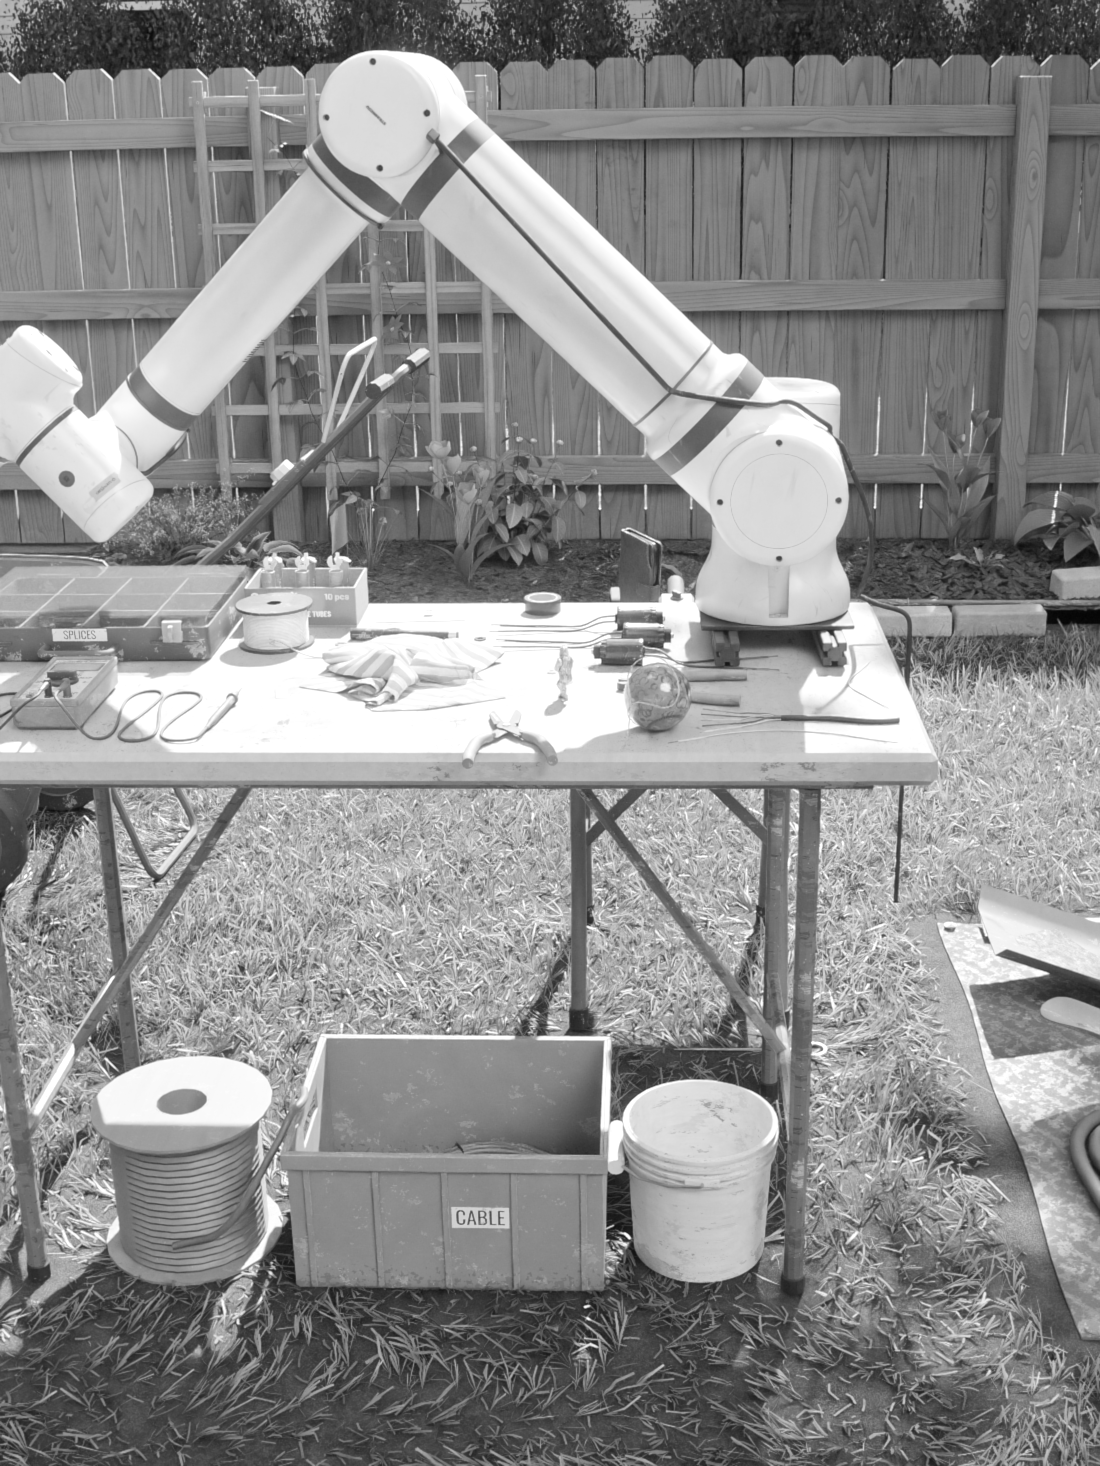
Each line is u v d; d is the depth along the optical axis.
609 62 5.340
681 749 1.963
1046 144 5.277
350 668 2.191
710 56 11.090
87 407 5.759
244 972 3.090
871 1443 1.991
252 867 3.507
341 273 5.583
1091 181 5.391
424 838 3.629
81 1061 2.801
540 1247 2.233
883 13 10.562
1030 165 5.299
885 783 1.951
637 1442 2.000
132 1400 2.075
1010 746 3.913
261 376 5.702
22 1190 2.242
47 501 5.868
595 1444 1.990
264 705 2.125
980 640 4.809
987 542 5.596
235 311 2.209
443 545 5.678
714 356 2.052
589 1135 2.504
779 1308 2.218
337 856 3.481
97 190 5.528
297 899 3.312
